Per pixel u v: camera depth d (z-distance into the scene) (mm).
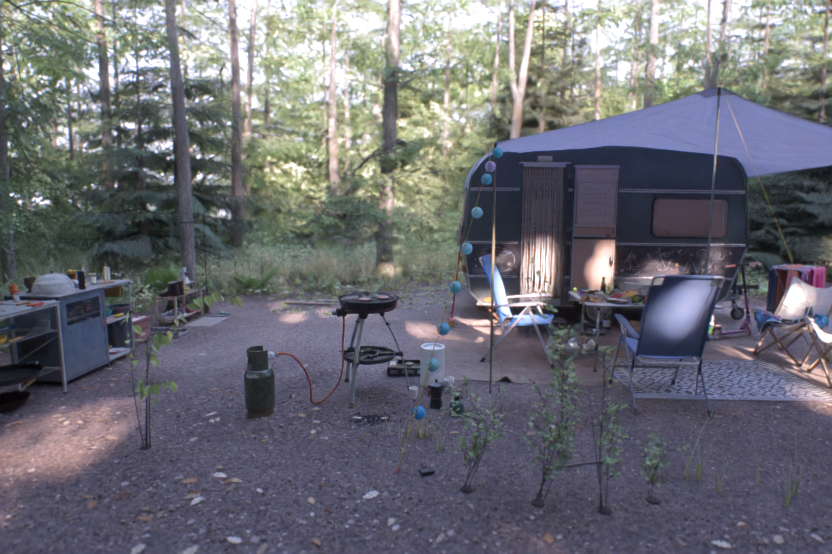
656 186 6287
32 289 4181
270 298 8763
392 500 2645
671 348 3827
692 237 6340
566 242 6413
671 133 4957
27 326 4188
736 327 6729
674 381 4410
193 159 11652
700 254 6371
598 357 5314
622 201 6328
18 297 3942
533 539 2318
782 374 4690
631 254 6407
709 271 6392
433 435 3360
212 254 11103
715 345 5795
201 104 10325
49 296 4130
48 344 4198
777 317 5242
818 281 5906
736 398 4098
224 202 13025
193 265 7923
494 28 21779
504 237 6447
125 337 5296
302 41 23764
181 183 7698
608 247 6324
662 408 3900
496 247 6466
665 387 4287
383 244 10852
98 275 9233
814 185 11629
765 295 9004
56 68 12014
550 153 6290
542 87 15955
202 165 12501
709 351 5536
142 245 9301
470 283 6539
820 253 12148
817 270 5875
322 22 26076
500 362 5120
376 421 3651
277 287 9311
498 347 5696
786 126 4063
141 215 9380
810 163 4767
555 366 4995
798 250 11417
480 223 6437
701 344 3814
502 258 6481
